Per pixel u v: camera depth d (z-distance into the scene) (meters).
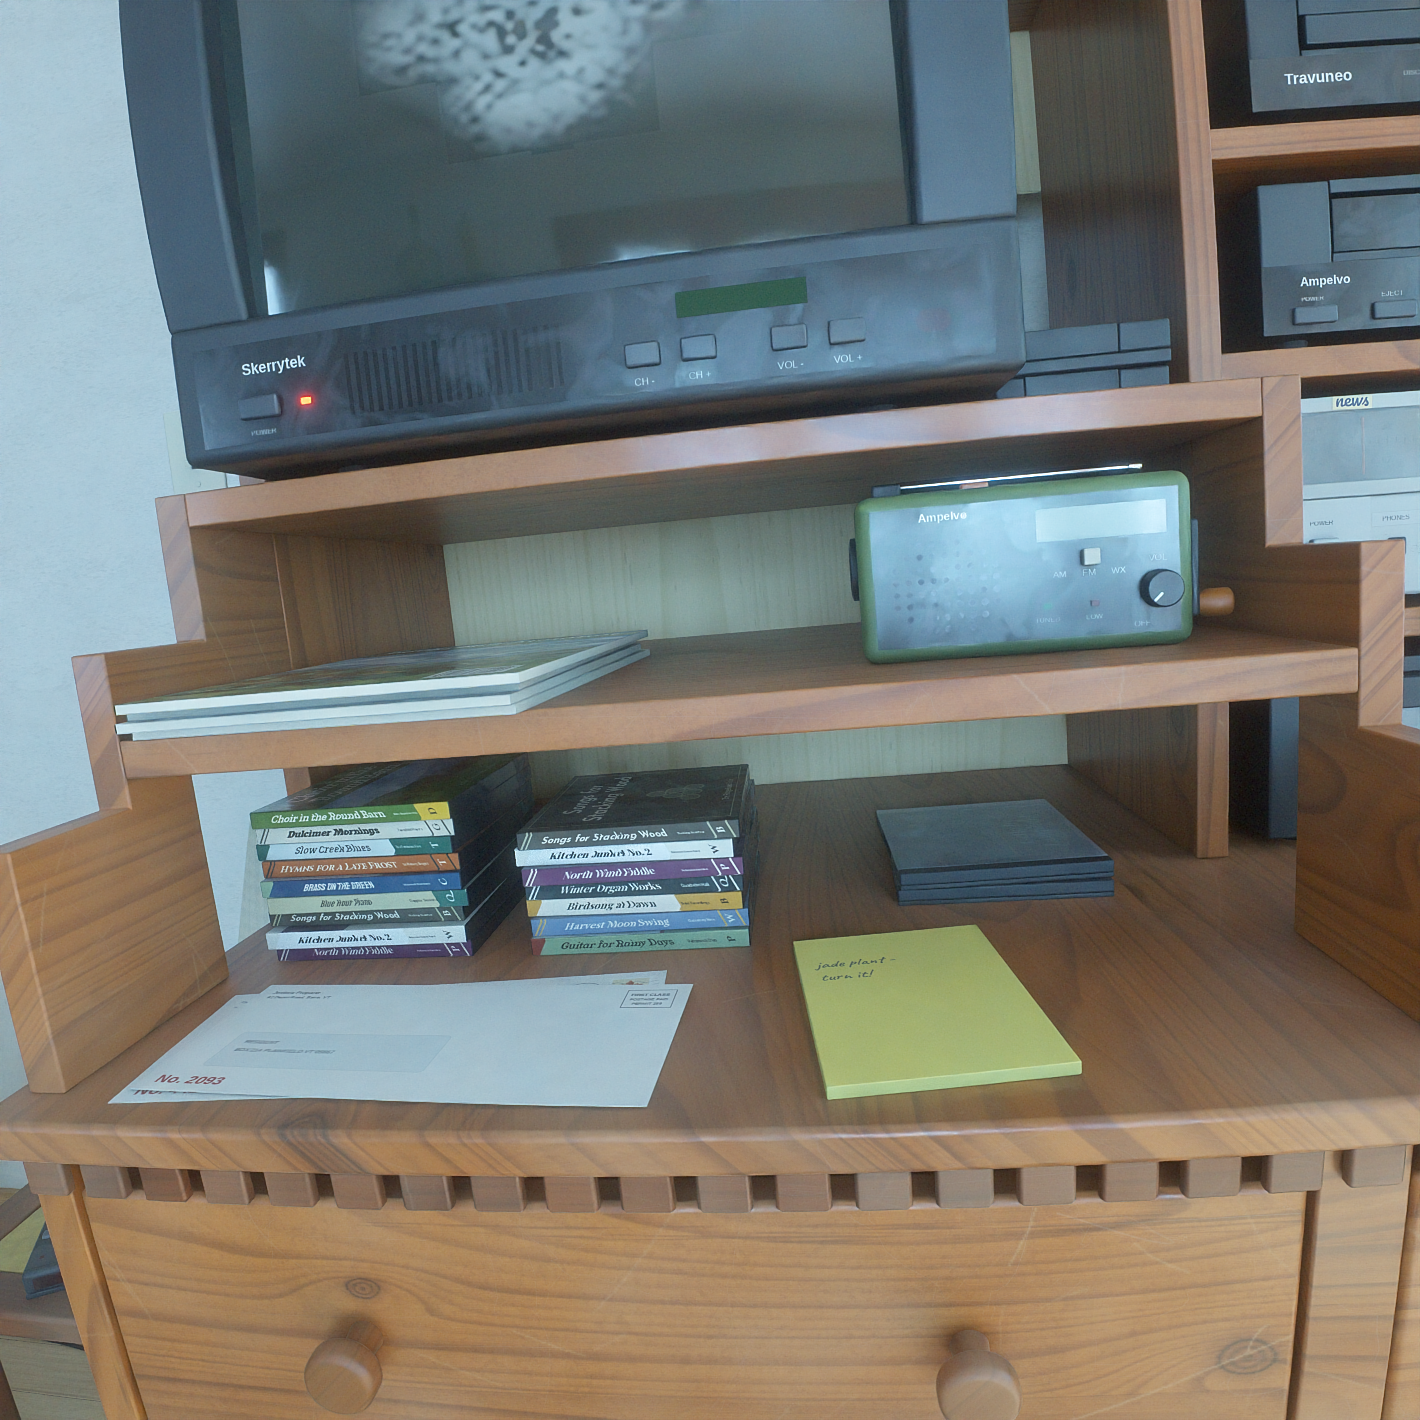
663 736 0.401
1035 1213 0.329
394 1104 0.357
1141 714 0.629
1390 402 0.499
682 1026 0.403
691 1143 0.323
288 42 0.413
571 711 0.404
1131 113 0.543
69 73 0.943
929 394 0.446
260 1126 0.347
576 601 0.853
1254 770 0.560
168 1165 0.350
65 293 0.983
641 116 0.402
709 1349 0.354
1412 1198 0.315
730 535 0.829
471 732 0.411
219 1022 0.438
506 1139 0.331
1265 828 0.550
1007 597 0.439
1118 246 0.592
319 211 0.427
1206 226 0.491
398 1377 0.373
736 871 0.480
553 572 0.851
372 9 0.405
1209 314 0.499
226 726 0.418
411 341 0.427
